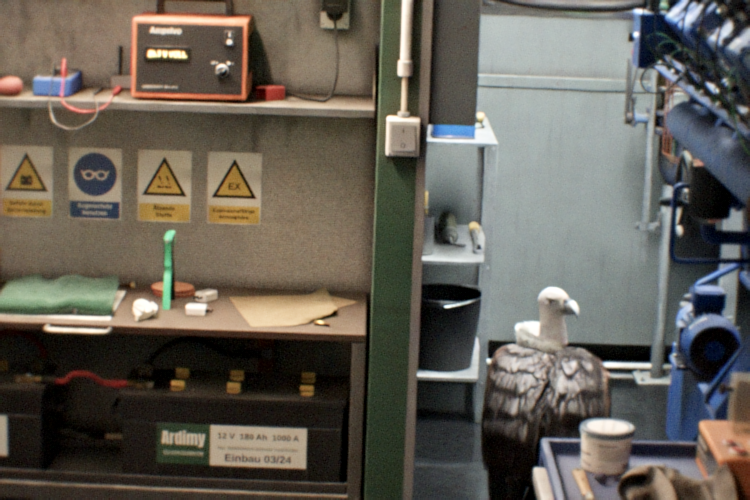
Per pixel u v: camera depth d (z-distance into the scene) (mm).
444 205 6909
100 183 4483
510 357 5184
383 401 3916
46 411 4250
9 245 4515
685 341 5389
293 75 4431
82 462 4330
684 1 5167
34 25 4408
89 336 4560
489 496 5117
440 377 6218
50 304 4153
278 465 4200
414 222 3840
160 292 4388
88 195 4489
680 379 5643
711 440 2964
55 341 4563
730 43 4287
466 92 3806
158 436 4187
